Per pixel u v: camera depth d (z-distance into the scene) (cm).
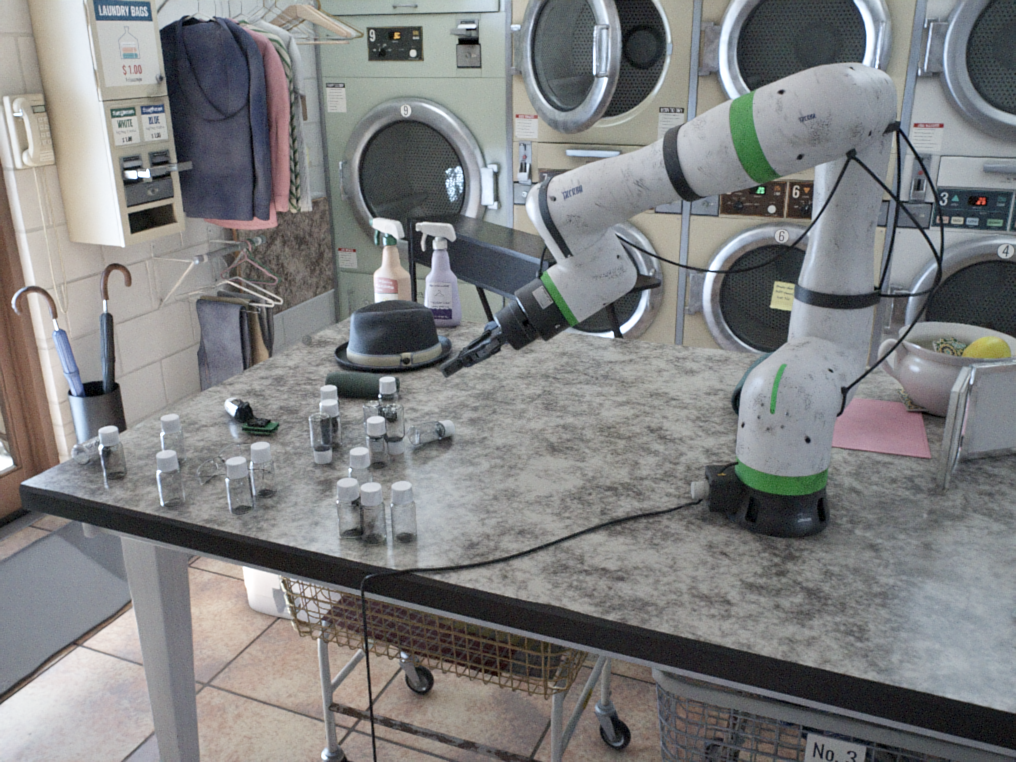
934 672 106.3
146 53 308.0
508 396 189.3
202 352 371.5
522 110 406.2
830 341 142.0
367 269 464.7
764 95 121.0
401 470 157.5
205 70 325.6
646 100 384.7
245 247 368.2
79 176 307.4
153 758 218.1
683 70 374.3
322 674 196.1
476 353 152.0
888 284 370.3
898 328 370.2
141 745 222.4
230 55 318.3
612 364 206.9
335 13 424.5
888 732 129.0
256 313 363.6
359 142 437.2
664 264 403.6
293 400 188.6
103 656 254.5
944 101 341.7
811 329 143.1
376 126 431.4
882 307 373.4
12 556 302.5
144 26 305.8
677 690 139.6
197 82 327.6
